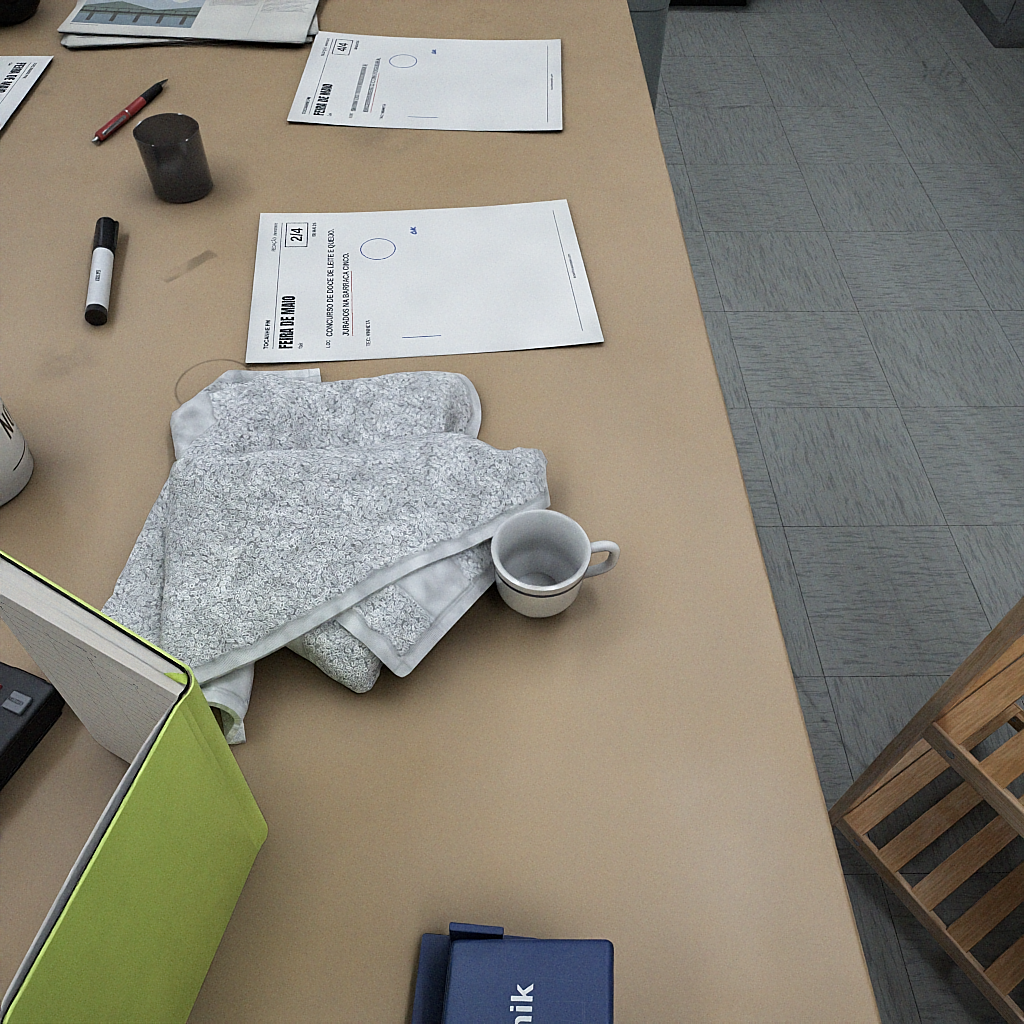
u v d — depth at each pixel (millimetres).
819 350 1877
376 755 515
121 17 1072
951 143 2401
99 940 321
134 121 944
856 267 2057
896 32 2806
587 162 914
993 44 2753
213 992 439
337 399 633
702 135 2407
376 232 831
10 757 495
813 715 1357
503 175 896
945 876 1101
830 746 1327
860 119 2473
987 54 2722
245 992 439
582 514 628
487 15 1119
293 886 470
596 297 779
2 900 463
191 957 417
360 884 471
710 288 1999
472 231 835
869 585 1508
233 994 438
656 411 693
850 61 2683
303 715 529
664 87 2567
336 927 458
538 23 1108
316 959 448
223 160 902
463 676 547
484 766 512
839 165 2326
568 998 380
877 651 1429
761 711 537
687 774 512
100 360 716
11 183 867
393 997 439
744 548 613
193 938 413
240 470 552
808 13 2882
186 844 379
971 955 1052
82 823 488
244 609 526
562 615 576
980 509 1616
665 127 2430
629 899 469
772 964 451
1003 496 1636
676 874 477
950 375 1835
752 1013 438
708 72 2627
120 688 384
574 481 647
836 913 467
